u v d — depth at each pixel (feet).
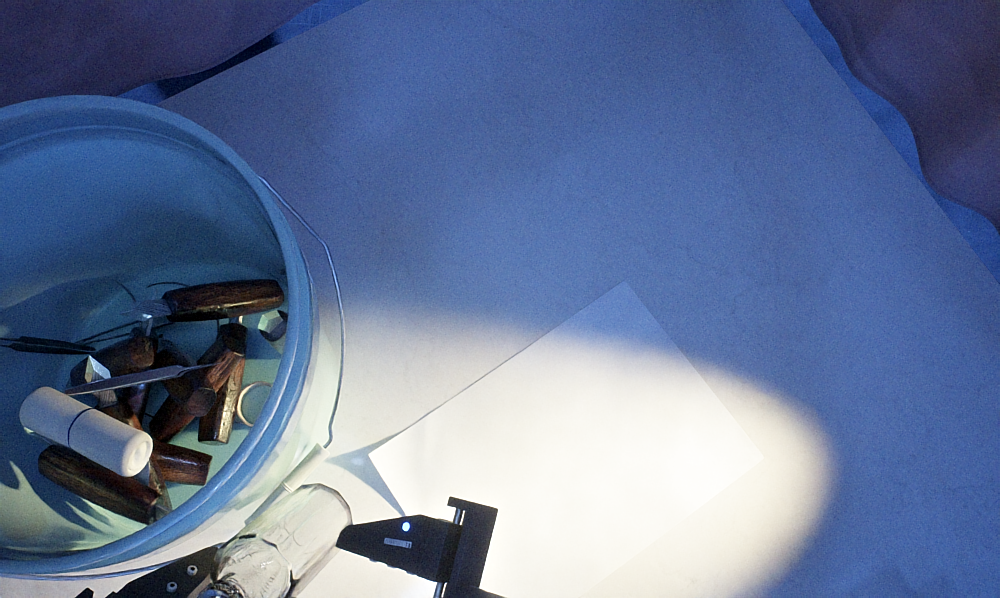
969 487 2.574
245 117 2.908
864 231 2.793
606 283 2.748
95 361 2.304
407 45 2.981
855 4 2.806
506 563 2.517
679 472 2.586
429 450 2.605
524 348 2.691
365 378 2.667
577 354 2.684
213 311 2.467
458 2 3.026
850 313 2.719
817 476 2.584
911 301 2.729
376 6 3.023
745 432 2.619
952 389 2.653
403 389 2.658
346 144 2.881
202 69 2.946
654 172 2.850
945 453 2.601
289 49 2.978
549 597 2.491
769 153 2.868
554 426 2.624
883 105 5.953
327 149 2.876
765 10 3.014
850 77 6.012
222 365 2.438
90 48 2.672
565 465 2.592
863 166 2.854
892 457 2.598
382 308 2.727
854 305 2.726
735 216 2.808
